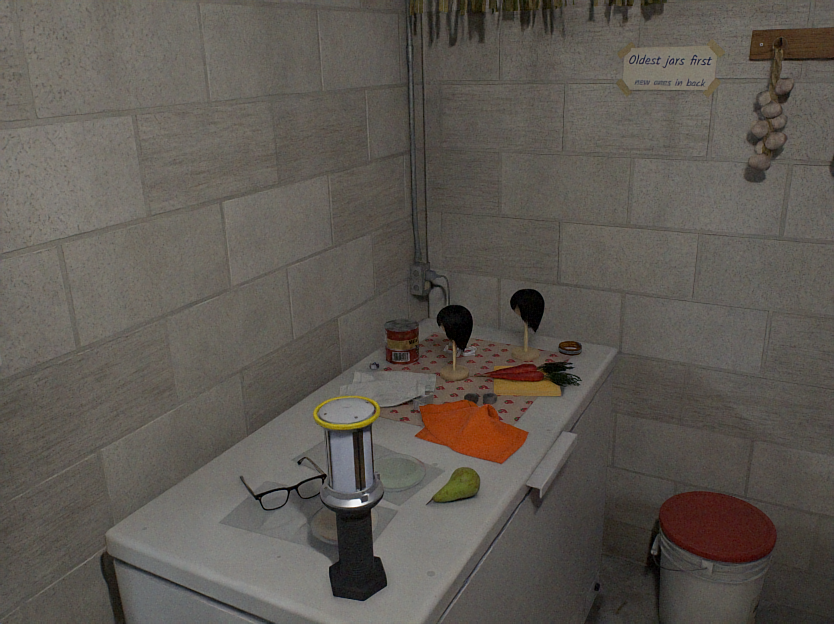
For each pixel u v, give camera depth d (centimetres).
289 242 185.0
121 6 133.0
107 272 138.1
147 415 151.3
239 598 119.4
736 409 218.7
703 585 203.0
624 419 236.8
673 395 226.5
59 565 137.2
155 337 150.4
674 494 236.7
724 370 217.1
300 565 122.8
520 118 222.7
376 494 111.0
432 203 245.8
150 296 148.0
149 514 137.7
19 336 124.1
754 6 185.5
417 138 235.8
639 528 246.4
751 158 187.0
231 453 158.0
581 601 211.9
